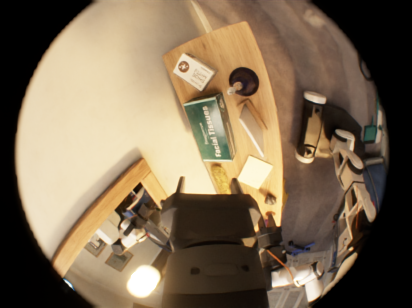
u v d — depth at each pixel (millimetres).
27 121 105
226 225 131
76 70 215
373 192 408
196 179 653
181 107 589
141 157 420
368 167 586
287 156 1300
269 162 533
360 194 293
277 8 534
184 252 92
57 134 198
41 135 155
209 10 779
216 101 416
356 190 336
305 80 837
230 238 112
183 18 602
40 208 129
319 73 729
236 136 536
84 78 244
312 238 1792
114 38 291
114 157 342
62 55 153
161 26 463
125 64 353
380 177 385
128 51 352
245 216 141
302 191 1421
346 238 665
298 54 737
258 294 55
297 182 1395
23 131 94
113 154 340
